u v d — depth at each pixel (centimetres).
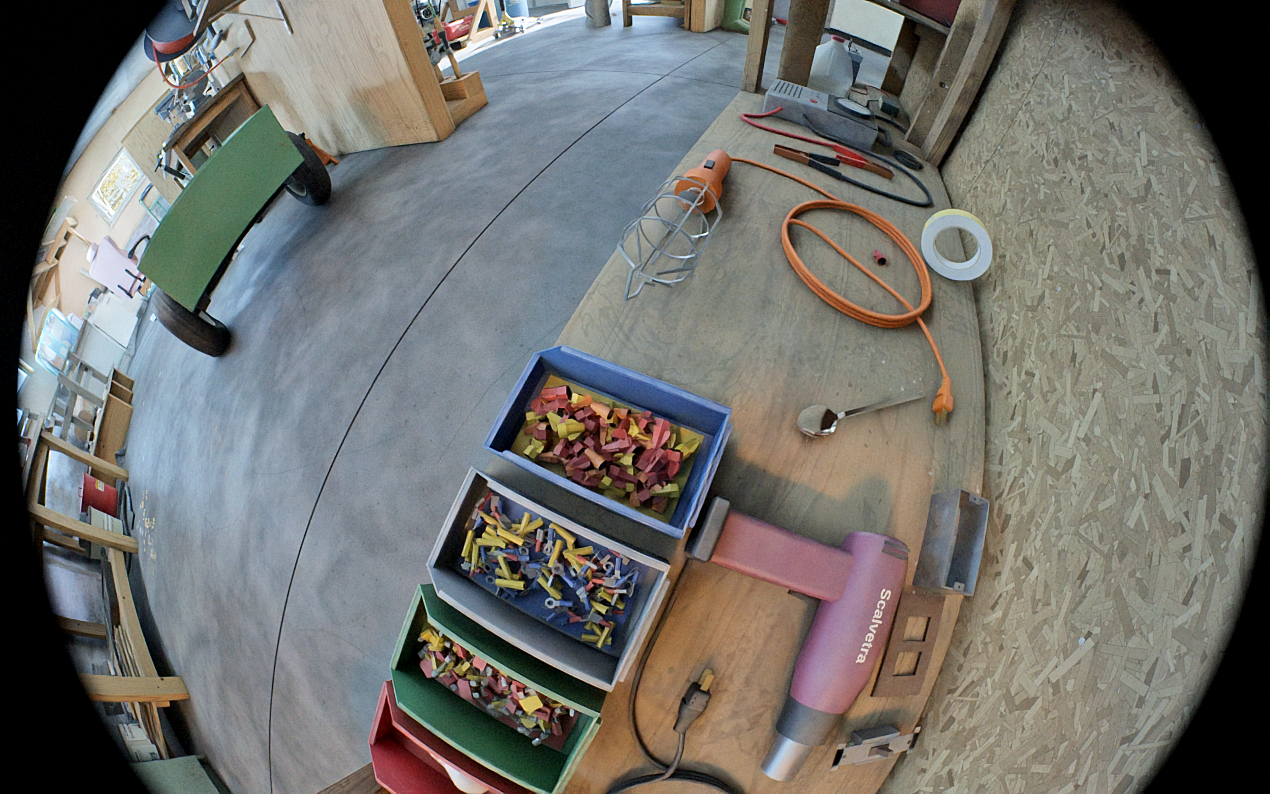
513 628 23.4
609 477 30.7
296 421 55.0
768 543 25.4
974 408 34.2
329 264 72.7
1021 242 30.3
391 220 76.6
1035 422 25.4
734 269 41.5
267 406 56.7
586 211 71.3
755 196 47.1
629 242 43.4
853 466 32.5
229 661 31.1
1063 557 15.7
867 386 35.6
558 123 90.3
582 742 18.1
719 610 28.2
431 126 86.0
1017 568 21.4
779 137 55.3
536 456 31.6
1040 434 24.2
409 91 71.0
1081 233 17.1
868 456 32.8
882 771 19.3
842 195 48.3
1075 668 8.2
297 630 38.9
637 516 24.3
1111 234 11.9
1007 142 29.7
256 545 44.4
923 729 20.9
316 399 56.7
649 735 23.8
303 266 74.5
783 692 24.8
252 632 36.3
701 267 41.6
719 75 108.8
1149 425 8.4
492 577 28.0
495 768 16.7
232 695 26.8
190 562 39.0
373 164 94.7
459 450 52.5
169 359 70.7
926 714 22.2
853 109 52.6
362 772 16.4
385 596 43.5
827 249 43.1
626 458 31.0
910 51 69.6
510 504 31.3
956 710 18.6
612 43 136.8
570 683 22.1
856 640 20.7
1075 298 19.7
